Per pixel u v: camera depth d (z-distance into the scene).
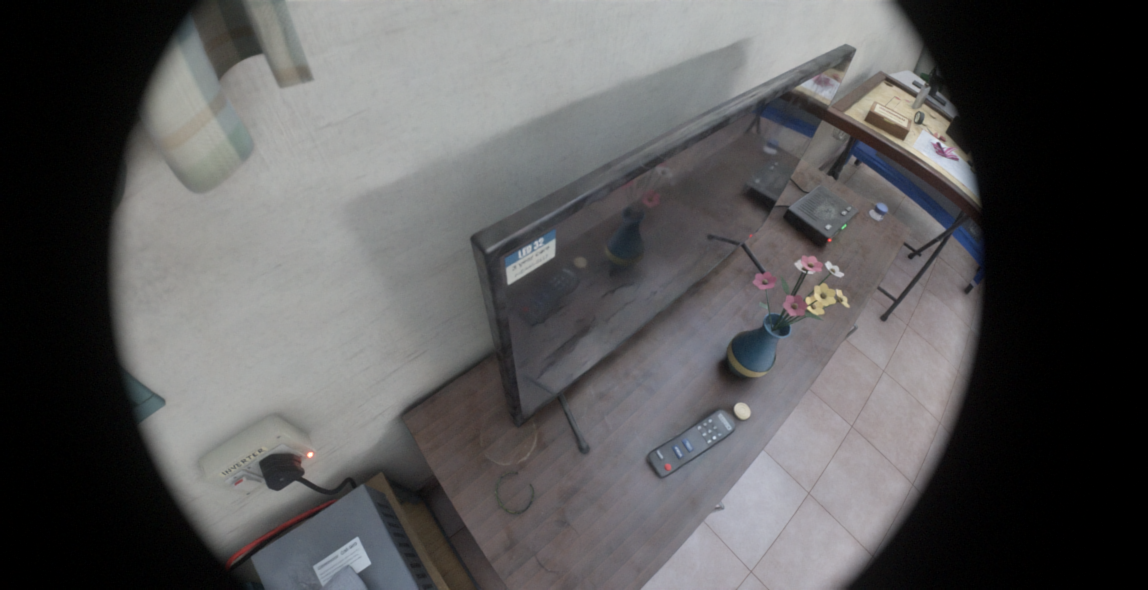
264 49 0.150
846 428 1.162
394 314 0.510
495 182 0.478
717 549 0.968
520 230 0.283
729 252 0.810
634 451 0.638
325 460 0.622
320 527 0.584
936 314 1.431
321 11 0.250
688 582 0.920
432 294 0.536
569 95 0.466
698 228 0.555
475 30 0.337
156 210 0.250
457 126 0.392
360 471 0.730
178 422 0.370
